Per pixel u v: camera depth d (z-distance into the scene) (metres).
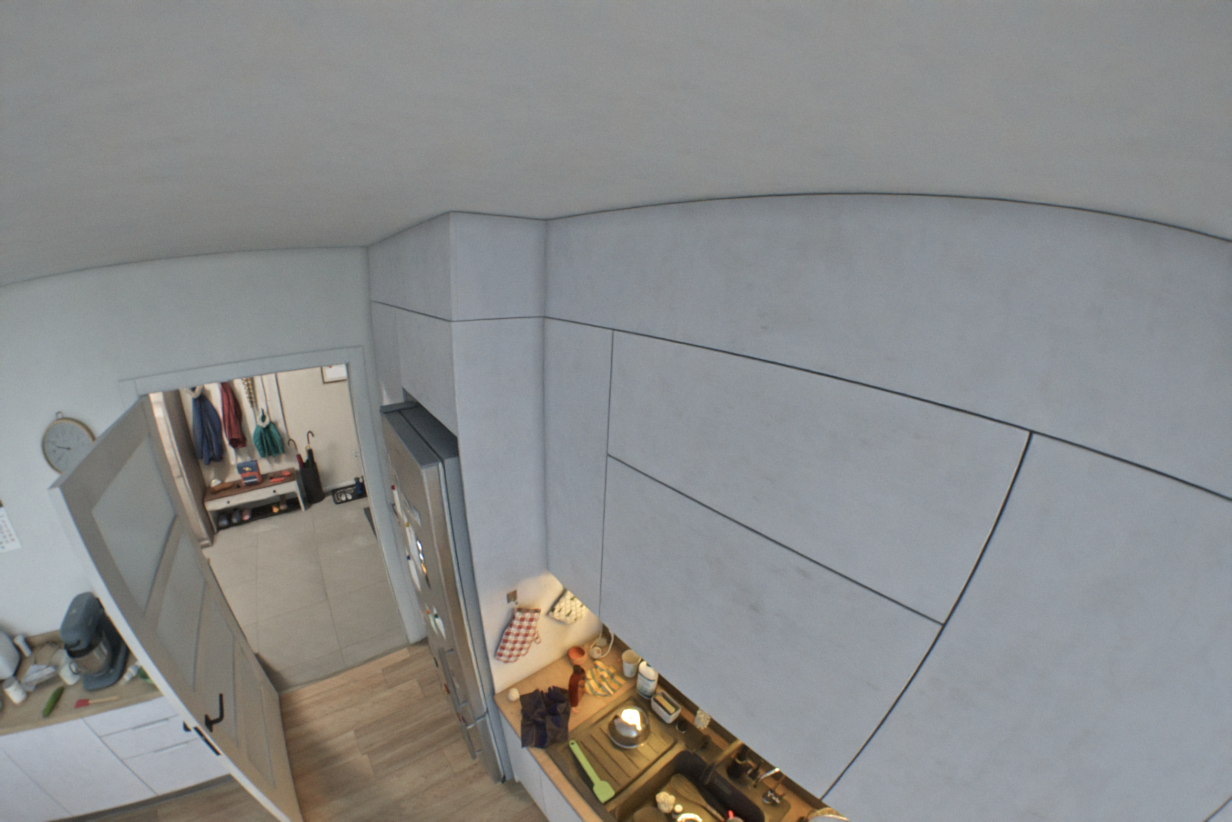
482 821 1.553
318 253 1.650
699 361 0.770
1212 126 0.080
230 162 0.354
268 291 1.548
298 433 4.007
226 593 2.639
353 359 1.904
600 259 0.928
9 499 0.832
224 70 0.173
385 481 2.206
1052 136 0.192
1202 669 0.201
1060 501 0.363
